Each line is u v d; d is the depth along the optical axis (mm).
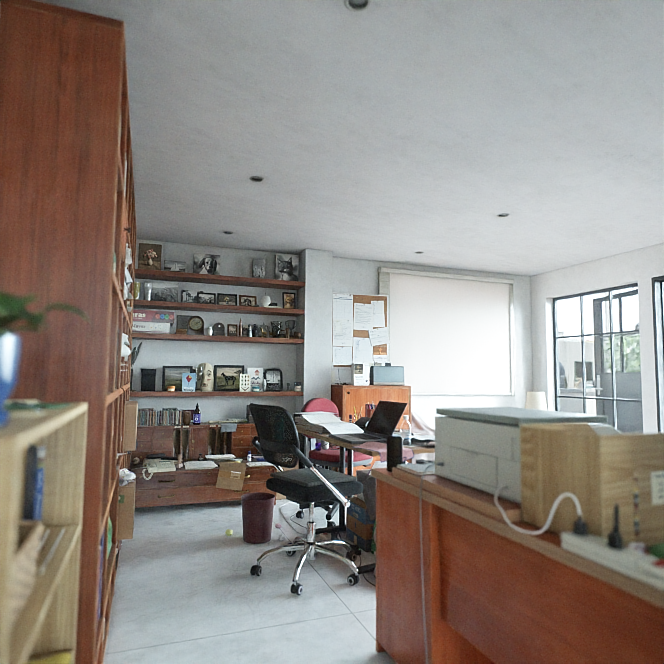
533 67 1986
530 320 6021
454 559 1614
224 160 2884
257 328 4849
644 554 1011
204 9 1691
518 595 1337
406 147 2694
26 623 797
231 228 4229
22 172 1445
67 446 1332
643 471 1168
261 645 2081
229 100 2251
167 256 4679
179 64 1994
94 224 1501
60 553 1107
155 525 3705
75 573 1317
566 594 1188
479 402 5683
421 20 1731
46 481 1310
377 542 2063
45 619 1287
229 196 3468
